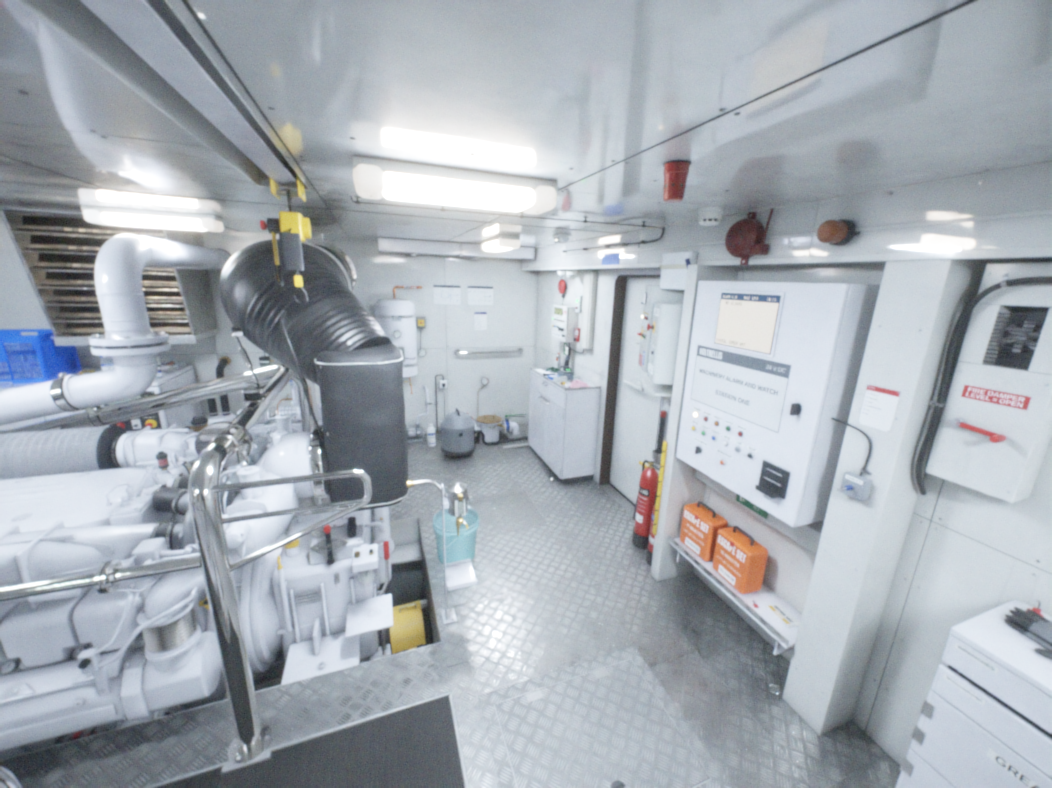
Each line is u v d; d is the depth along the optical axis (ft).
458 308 16.025
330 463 6.933
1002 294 4.156
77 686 5.113
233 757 5.391
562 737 5.787
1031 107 2.578
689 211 6.620
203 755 5.422
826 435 5.561
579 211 6.989
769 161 3.863
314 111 3.056
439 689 6.401
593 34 1.984
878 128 2.994
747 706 6.307
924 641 5.240
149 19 1.975
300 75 2.504
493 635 7.403
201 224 9.055
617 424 12.408
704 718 6.111
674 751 5.663
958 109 2.642
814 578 5.840
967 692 3.917
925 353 4.500
